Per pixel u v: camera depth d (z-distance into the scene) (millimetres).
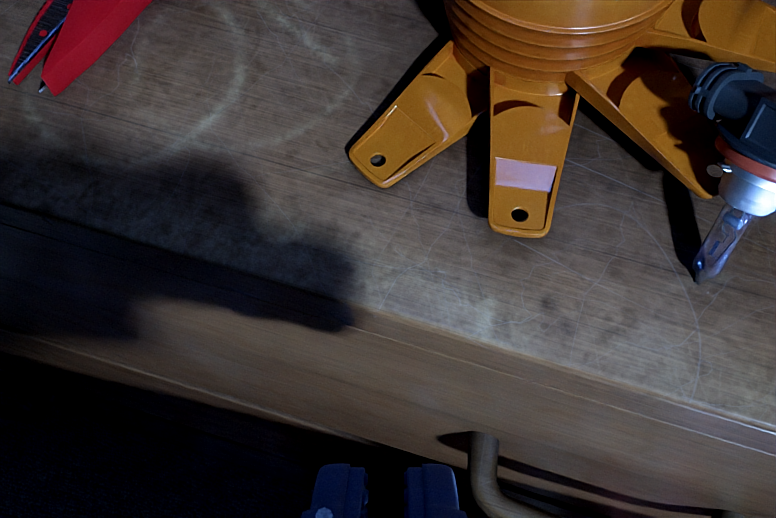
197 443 766
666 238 242
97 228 246
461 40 252
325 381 347
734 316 231
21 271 335
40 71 269
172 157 255
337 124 260
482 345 230
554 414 279
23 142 258
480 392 284
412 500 160
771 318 231
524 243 242
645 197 248
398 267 239
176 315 321
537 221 232
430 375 284
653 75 239
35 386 748
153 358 425
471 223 245
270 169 253
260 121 261
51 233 263
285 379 370
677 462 285
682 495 329
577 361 226
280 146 257
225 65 270
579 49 227
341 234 243
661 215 245
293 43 274
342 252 241
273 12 279
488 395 284
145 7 280
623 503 383
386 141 254
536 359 228
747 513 322
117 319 363
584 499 405
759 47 235
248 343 327
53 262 305
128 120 261
